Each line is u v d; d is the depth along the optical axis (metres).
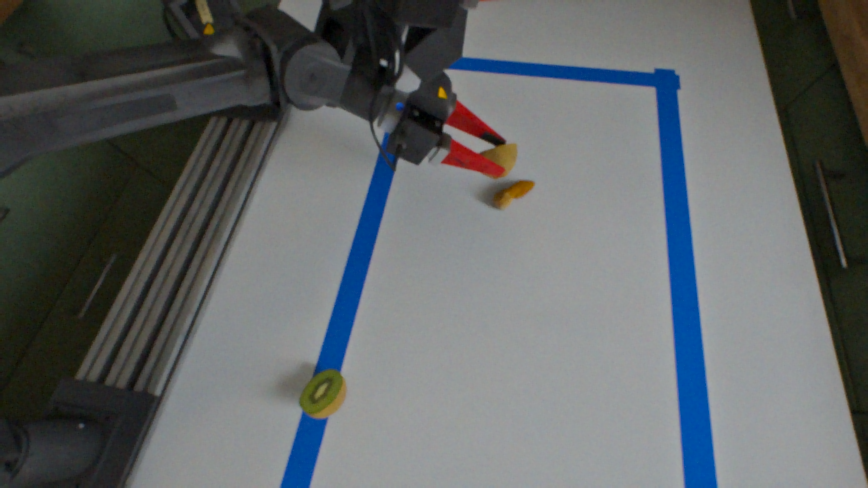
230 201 0.561
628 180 0.564
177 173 1.315
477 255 0.529
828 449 0.411
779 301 0.479
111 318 0.491
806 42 0.723
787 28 0.778
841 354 0.568
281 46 0.270
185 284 0.505
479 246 0.534
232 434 0.454
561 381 0.456
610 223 0.537
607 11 0.717
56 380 1.020
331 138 0.631
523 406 0.447
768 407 0.431
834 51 0.658
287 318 0.508
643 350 0.464
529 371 0.462
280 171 0.609
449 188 0.577
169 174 1.283
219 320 0.513
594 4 0.727
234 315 0.515
